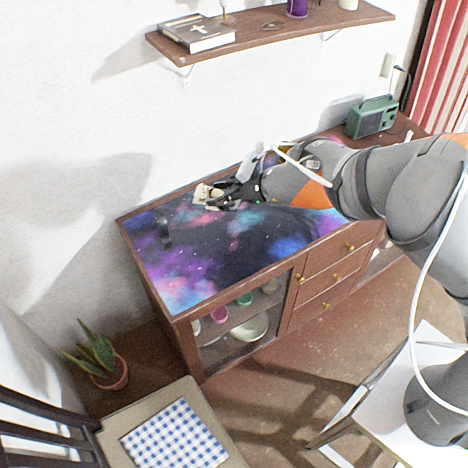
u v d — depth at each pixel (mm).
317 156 764
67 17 722
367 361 1711
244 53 1057
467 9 1276
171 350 1771
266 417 1572
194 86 1054
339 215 1217
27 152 906
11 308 1265
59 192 1056
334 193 683
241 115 1235
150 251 1141
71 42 771
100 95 915
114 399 1620
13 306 1264
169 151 1182
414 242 471
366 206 635
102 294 1511
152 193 1272
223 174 1336
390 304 1891
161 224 1118
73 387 1598
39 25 700
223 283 1073
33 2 658
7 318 1190
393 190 511
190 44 745
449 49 1438
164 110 1060
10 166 903
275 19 892
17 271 1165
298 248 1141
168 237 1158
